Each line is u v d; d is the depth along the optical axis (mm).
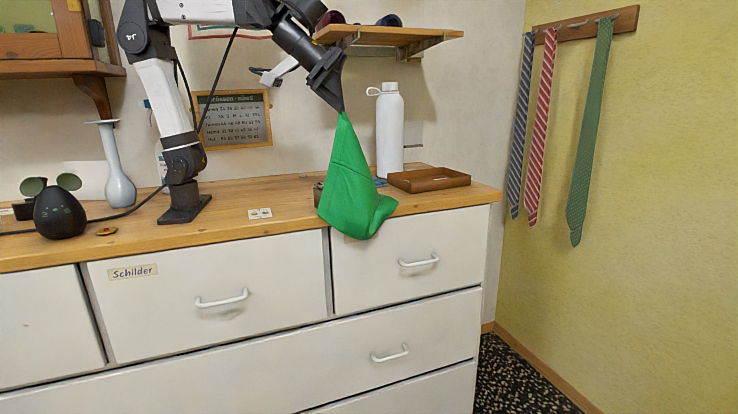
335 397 956
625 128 1061
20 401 675
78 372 700
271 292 803
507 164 1539
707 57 845
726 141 833
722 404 898
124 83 976
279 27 695
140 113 1010
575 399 1352
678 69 908
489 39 1341
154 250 686
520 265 1566
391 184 1029
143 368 747
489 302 1740
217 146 1098
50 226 649
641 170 1033
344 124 778
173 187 793
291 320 841
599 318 1224
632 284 1099
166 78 736
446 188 980
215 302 727
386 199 861
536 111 1283
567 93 1235
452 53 1303
